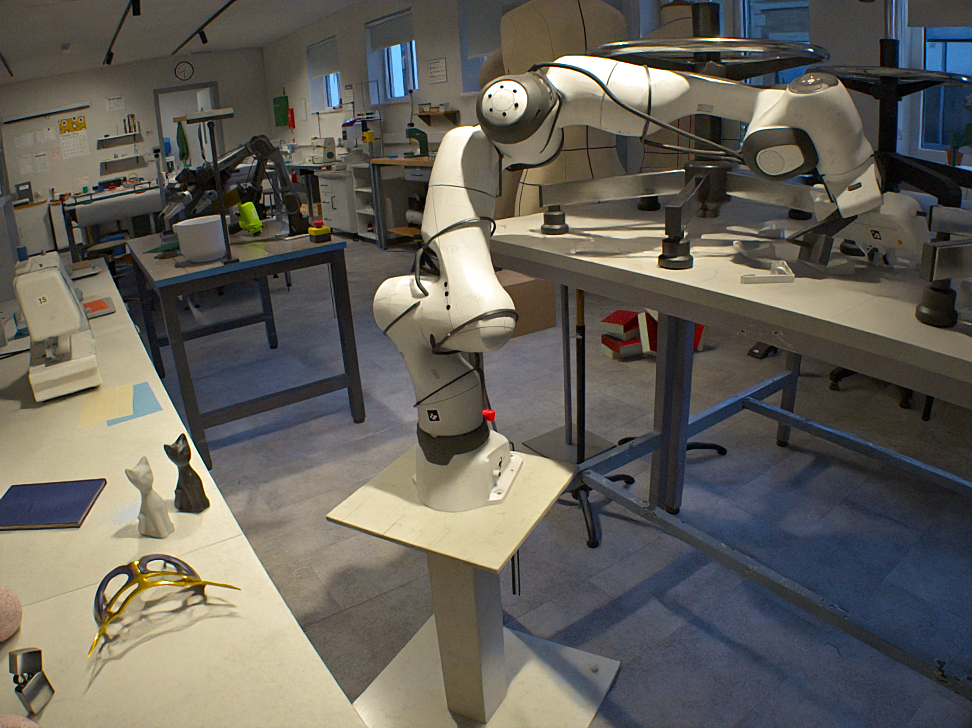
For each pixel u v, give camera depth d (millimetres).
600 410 2801
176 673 608
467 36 5451
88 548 813
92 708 551
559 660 1513
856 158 817
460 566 1190
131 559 793
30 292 1198
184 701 572
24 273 1249
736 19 3496
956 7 2348
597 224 1336
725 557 1395
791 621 1551
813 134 820
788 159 854
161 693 580
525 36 1522
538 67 950
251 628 677
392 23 6406
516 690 1434
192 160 12923
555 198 1236
